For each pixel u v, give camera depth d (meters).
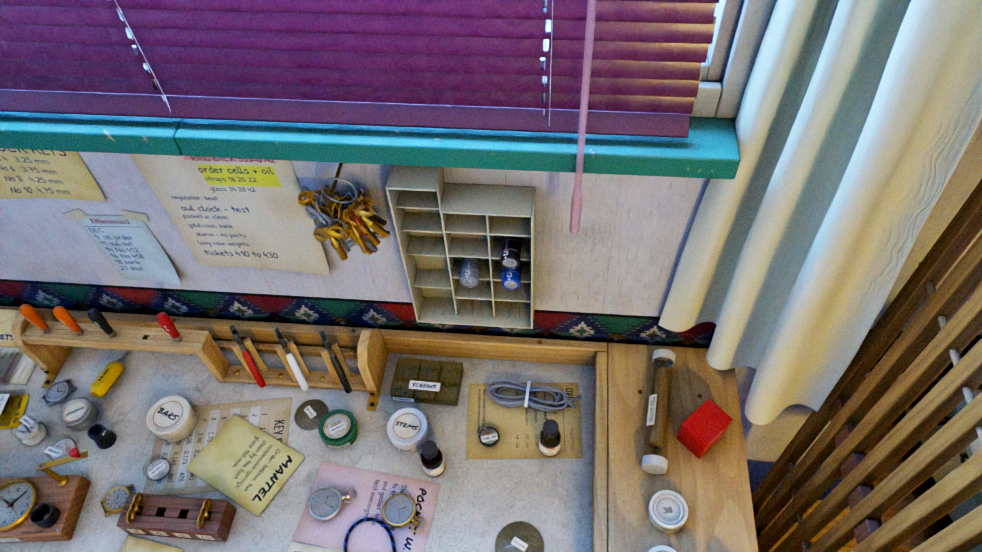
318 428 1.069
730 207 0.811
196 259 1.052
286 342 1.078
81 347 1.205
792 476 1.090
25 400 1.143
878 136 0.574
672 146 0.722
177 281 1.092
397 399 1.118
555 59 0.667
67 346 1.192
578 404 1.111
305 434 1.093
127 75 0.725
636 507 0.957
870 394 0.846
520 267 0.961
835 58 0.583
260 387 1.147
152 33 0.683
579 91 0.690
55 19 0.678
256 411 1.119
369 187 0.899
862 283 0.763
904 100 0.545
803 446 1.075
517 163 0.739
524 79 0.688
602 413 1.045
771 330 0.930
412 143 0.736
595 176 0.847
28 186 0.952
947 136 0.596
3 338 1.199
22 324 1.089
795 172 0.691
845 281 0.756
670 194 0.860
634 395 1.062
